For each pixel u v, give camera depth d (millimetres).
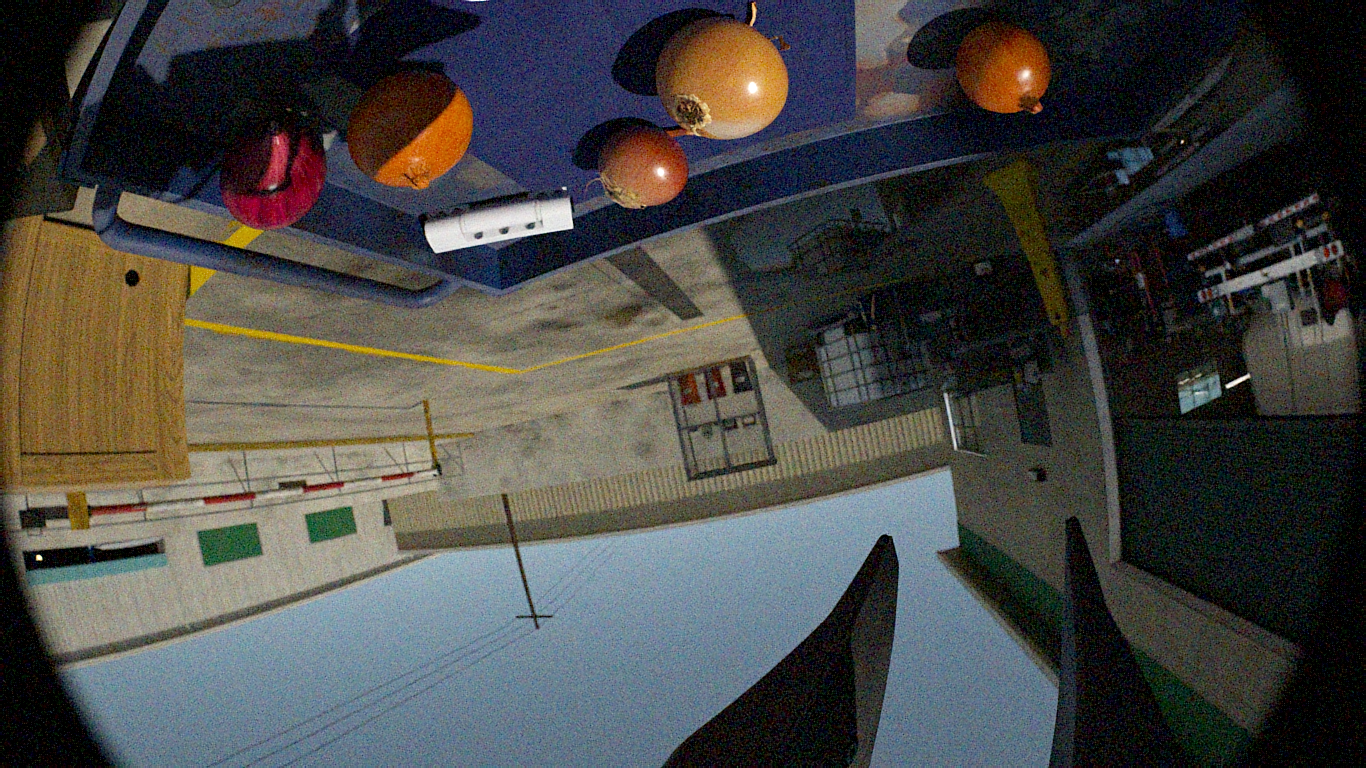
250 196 204
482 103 297
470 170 378
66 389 656
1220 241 2694
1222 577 2122
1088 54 279
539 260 532
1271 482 1632
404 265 408
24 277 461
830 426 10923
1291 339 2195
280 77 195
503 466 12658
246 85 184
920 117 412
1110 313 6988
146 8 72
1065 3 221
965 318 7820
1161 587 2942
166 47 117
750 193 463
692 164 459
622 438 11973
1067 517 5027
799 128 417
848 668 85
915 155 414
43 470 515
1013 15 249
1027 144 377
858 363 5876
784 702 77
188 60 137
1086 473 4495
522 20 231
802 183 448
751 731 73
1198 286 4392
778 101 262
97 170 118
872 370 5746
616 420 12037
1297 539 1229
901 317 4928
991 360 5196
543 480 12371
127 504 1892
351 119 217
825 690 78
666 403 11792
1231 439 2165
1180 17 176
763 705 78
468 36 230
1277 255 2088
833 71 332
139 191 156
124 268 915
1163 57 230
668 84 260
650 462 11784
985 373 5200
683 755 73
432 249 441
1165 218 3375
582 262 519
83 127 86
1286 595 1217
